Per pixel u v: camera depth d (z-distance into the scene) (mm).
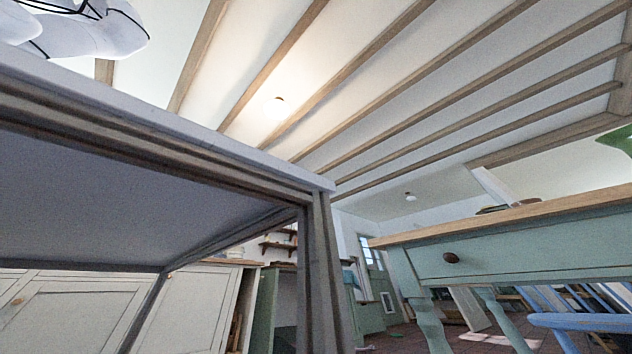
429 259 473
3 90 142
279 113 1666
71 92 158
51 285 979
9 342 825
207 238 557
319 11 1246
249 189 249
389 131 2225
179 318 1206
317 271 204
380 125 2202
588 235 325
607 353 1550
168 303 1217
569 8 1321
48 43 373
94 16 471
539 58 1603
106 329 1005
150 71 1619
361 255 3779
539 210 361
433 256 471
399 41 1470
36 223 418
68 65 1563
